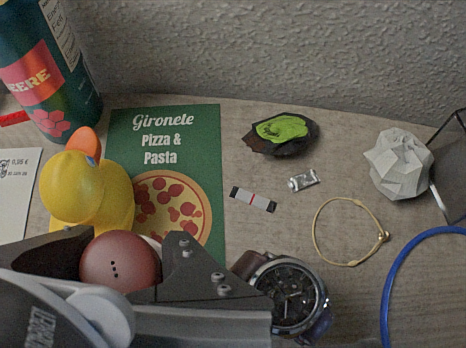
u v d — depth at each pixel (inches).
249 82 11.99
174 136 11.54
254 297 3.70
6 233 9.98
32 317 2.03
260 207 10.54
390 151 9.52
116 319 2.50
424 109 11.79
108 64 11.53
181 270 4.47
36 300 2.24
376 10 8.12
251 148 10.62
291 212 10.57
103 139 11.54
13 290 2.18
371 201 10.72
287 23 9.22
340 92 11.83
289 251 10.09
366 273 9.79
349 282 9.70
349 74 10.86
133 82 12.48
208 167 11.11
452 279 9.60
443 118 12.03
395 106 11.99
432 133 11.86
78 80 9.30
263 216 10.51
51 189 7.12
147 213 10.47
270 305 3.50
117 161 11.16
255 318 3.29
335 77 11.13
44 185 7.18
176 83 12.40
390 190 9.79
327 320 6.93
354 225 10.41
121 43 10.50
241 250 10.10
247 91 12.49
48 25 7.00
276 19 9.14
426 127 11.96
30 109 9.00
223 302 3.56
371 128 11.84
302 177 10.89
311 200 10.73
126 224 9.16
